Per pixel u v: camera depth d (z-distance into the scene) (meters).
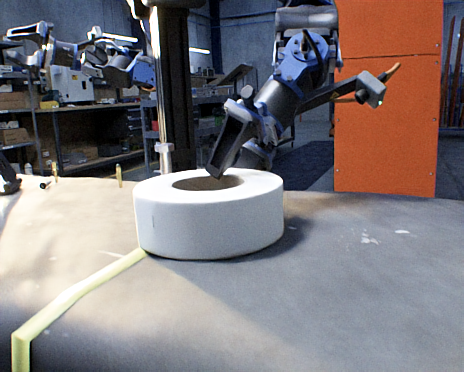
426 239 0.361
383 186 2.320
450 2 10.298
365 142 2.305
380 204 0.485
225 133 0.432
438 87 2.076
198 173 0.455
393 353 0.211
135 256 0.365
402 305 0.257
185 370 0.214
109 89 5.913
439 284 0.277
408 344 0.217
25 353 0.255
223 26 13.140
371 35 2.155
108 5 8.668
